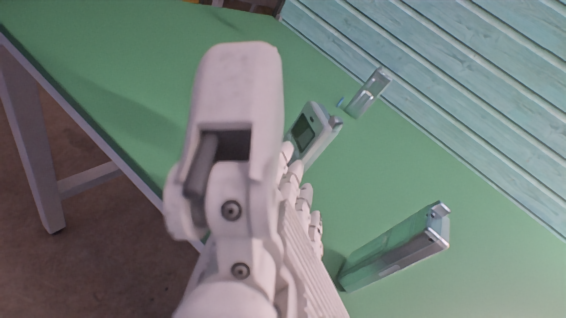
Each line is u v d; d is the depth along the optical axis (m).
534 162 0.726
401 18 0.756
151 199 0.286
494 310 0.364
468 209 0.577
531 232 0.680
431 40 0.740
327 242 0.298
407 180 0.525
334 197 0.365
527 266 0.520
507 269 0.469
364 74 0.873
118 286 0.764
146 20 0.456
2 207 0.759
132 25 0.421
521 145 0.727
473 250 0.456
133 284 0.785
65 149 0.972
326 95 0.641
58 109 1.076
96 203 0.894
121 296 0.751
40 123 0.495
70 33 0.332
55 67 0.281
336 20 0.852
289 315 0.051
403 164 0.574
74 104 0.270
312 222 0.174
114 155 0.291
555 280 0.540
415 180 0.545
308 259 0.076
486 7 0.653
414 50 0.771
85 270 0.752
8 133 0.912
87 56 0.318
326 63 0.857
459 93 0.755
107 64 0.326
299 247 0.071
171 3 0.565
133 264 0.821
